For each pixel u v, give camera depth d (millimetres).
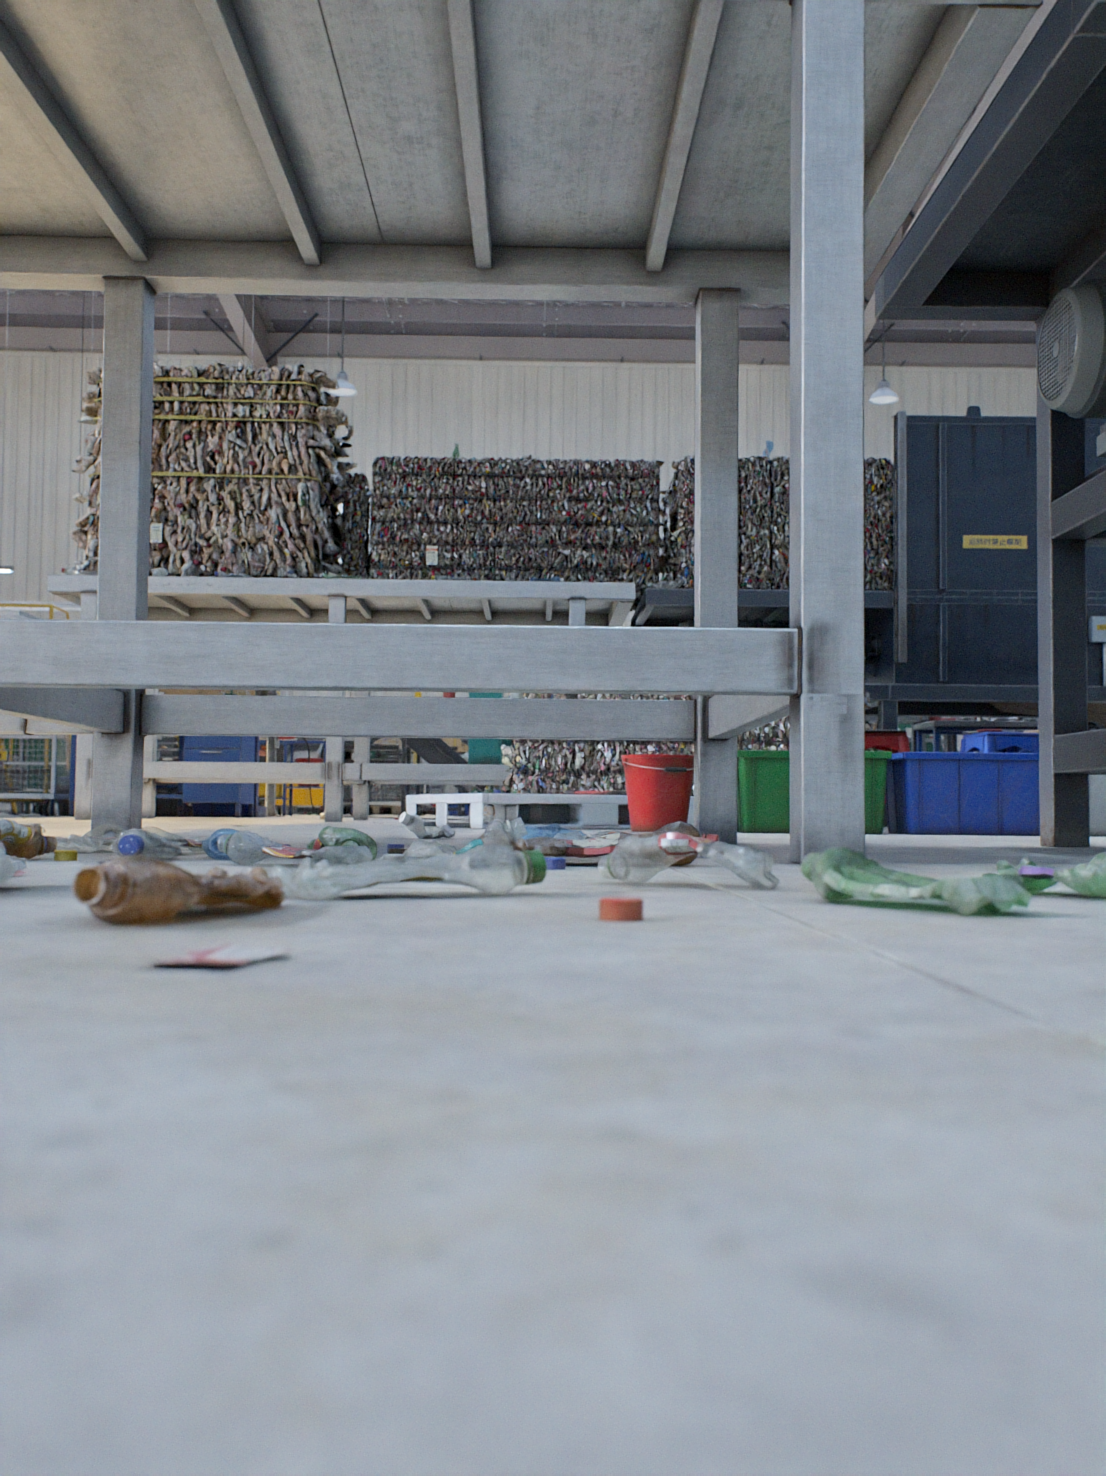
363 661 2060
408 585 8402
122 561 3364
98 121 2841
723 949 770
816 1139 324
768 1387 185
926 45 2534
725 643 2074
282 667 2057
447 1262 234
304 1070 403
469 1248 241
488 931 871
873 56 2570
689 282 3433
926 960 724
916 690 8483
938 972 669
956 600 8514
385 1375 187
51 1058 421
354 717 3402
